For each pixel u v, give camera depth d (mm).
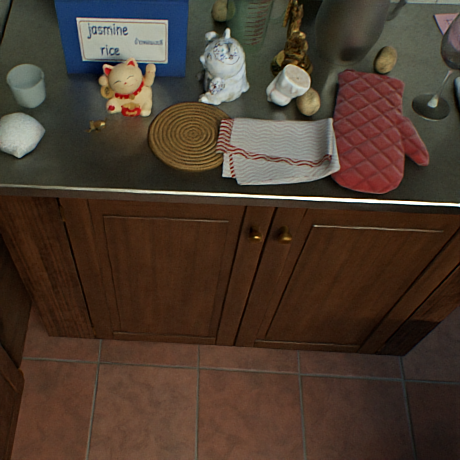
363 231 1109
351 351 1654
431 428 1631
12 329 1712
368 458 1594
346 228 1104
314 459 1596
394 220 1067
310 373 1721
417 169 1022
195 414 1664
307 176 1011
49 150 1061
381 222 1086
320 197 996
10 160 1051
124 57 1117
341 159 1008
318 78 1141
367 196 995
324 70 1152
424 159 1011
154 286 1378
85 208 1101
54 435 1642
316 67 1156
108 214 1125
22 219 1153
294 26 1065
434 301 1346
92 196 1033
